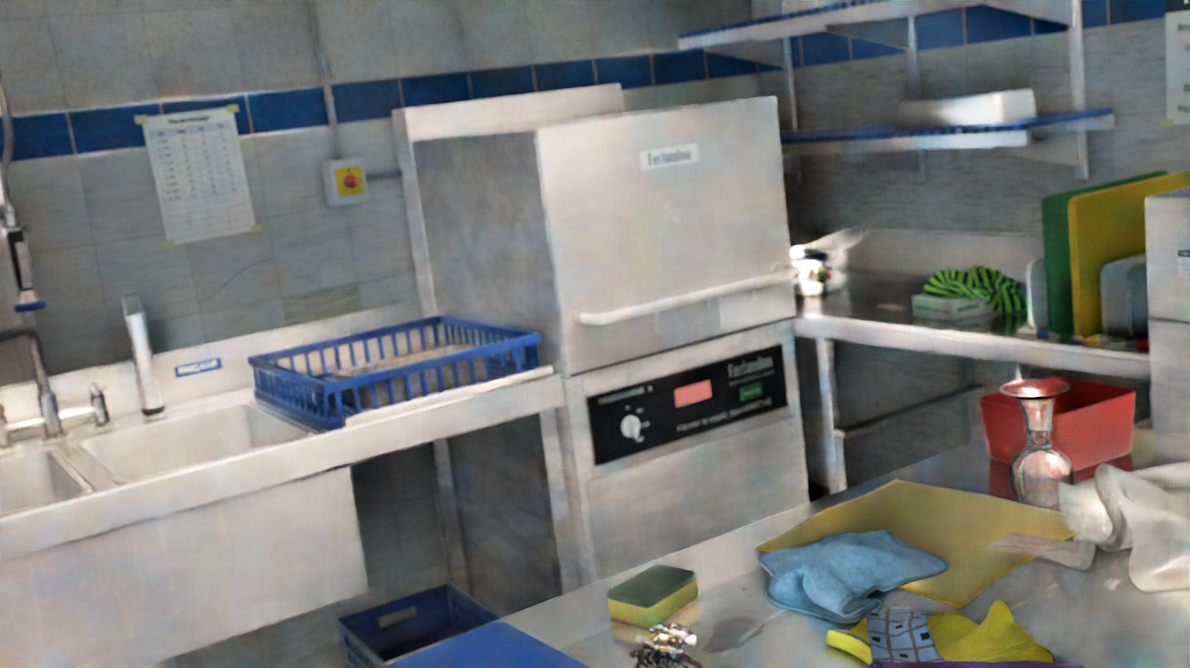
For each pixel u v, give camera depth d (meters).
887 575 1.383
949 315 2.716
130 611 2.195
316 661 3.019
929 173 3.254
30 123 2.651
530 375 2.612
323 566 2.388
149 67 2.772
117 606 2.182
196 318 2.880
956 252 3.212
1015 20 2.937
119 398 2.788
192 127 2.834
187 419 2.720
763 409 2.926
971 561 1.418
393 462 3.191
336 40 3.004
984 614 1.284
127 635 2.196
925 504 1.617
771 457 2.957
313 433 2.446
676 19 3.556
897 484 1.705
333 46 3.001
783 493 2.990
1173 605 1.256
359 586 2.433
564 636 1.354
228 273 2.911
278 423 2.587
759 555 1.515
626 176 2.636
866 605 1.322
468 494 3.178
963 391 3.167
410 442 2.442
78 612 2.147
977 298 2.735
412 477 3.225
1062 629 1.232
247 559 2.303
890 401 3.550
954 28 3.091
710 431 2.853
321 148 3.008
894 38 3.169
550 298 2.602
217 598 2.279
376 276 3.117
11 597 2.086
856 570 1.369
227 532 2.277
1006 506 1.574
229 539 2.281
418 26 3.118
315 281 3.030
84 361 2.754
